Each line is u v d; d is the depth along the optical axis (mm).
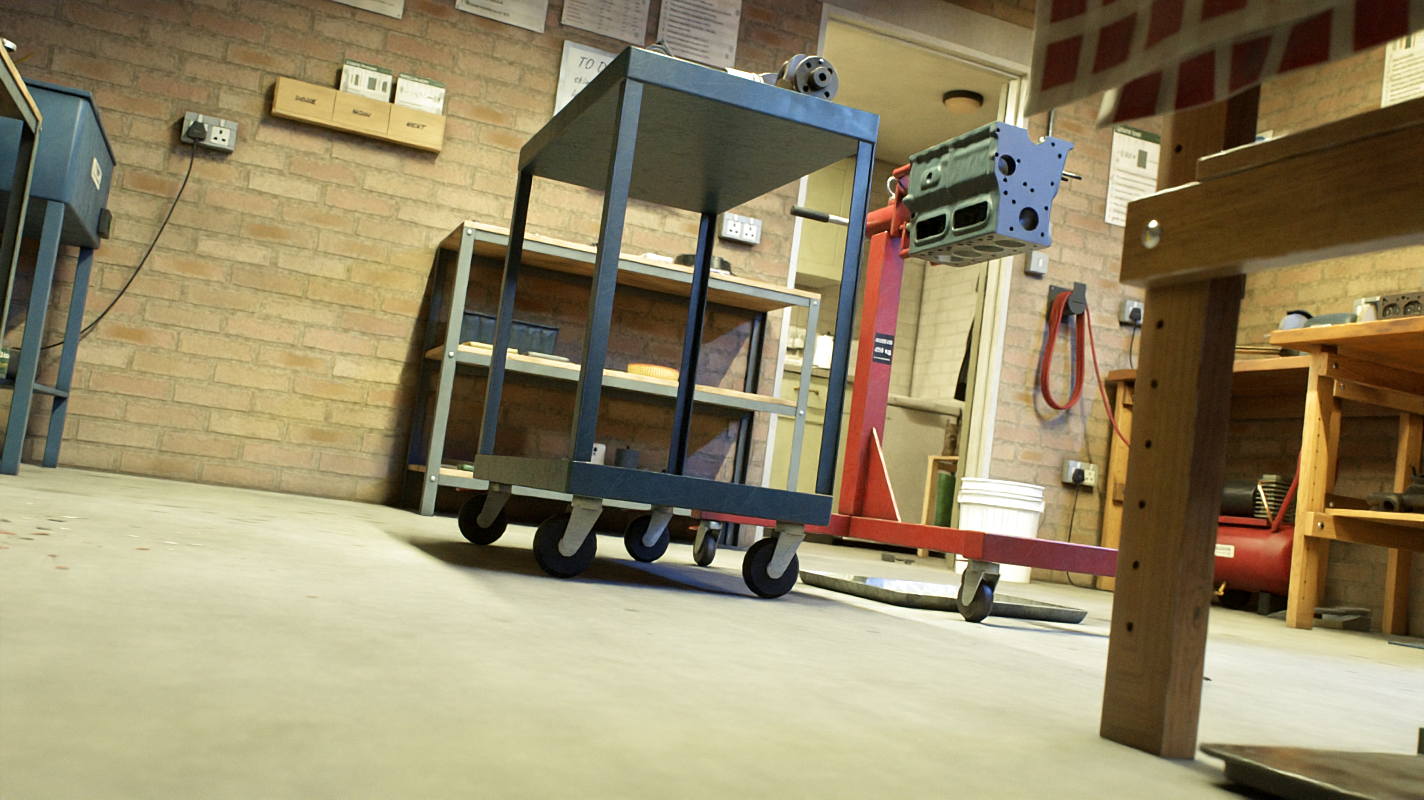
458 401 3925
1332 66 4725
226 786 505
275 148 3729
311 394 3751
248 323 3686
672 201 2586
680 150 2199
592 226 4113
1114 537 4802
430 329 3883
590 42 4126
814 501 1954
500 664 925
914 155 2644
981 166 2404
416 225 3888
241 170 3689
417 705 727
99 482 2912
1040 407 4811
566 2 4089
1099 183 4950
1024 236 2385
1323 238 793
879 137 6809
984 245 2530
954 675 1241
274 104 3687
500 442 3975
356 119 3774
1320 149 808
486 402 2455
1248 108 939
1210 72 779
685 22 4255
